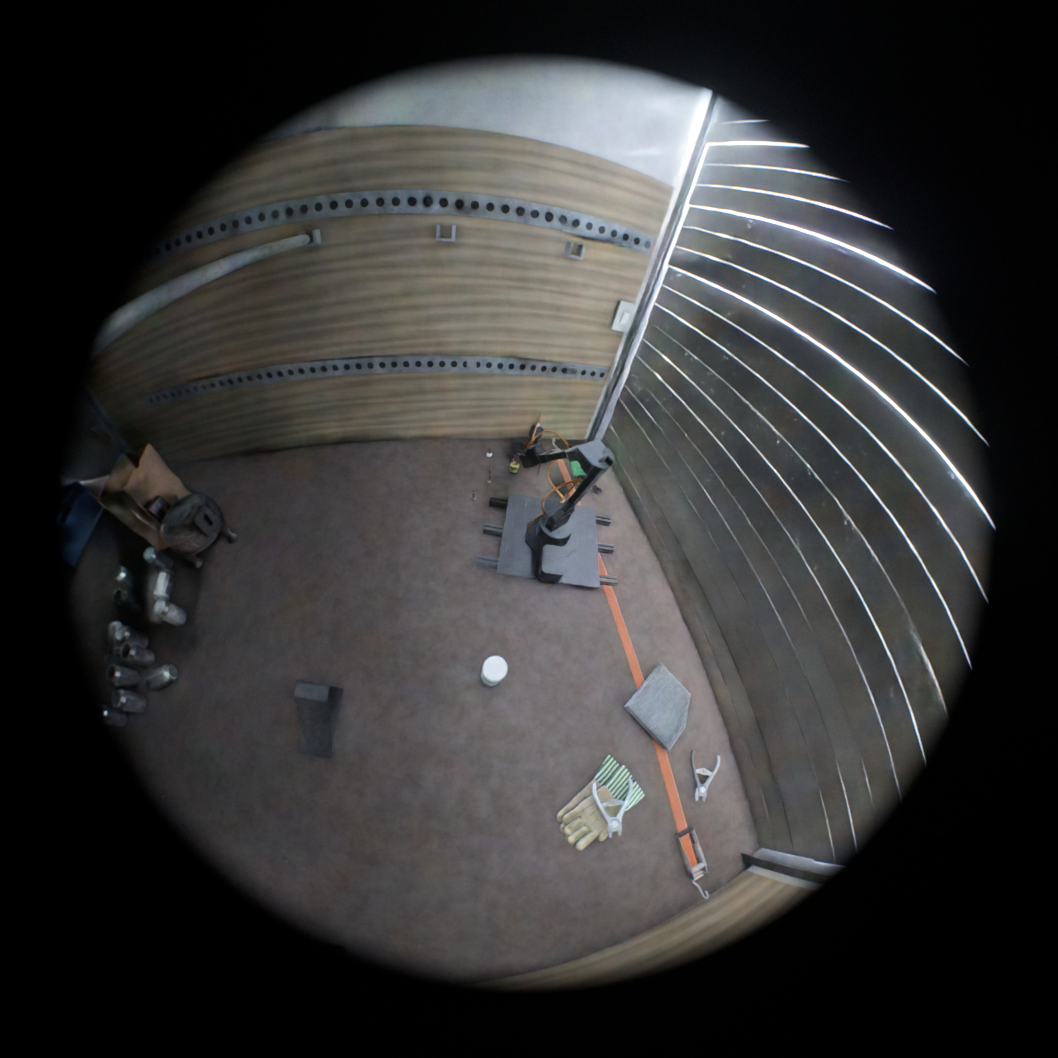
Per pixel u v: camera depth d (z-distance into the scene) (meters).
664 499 1.093
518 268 0.828
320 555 0.923
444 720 0.709
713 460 0.823
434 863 0.478
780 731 0.575
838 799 0.357
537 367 1.164
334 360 0.935
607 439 1.478
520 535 1.079
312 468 1.146
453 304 0.891
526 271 0.841
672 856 0.530
